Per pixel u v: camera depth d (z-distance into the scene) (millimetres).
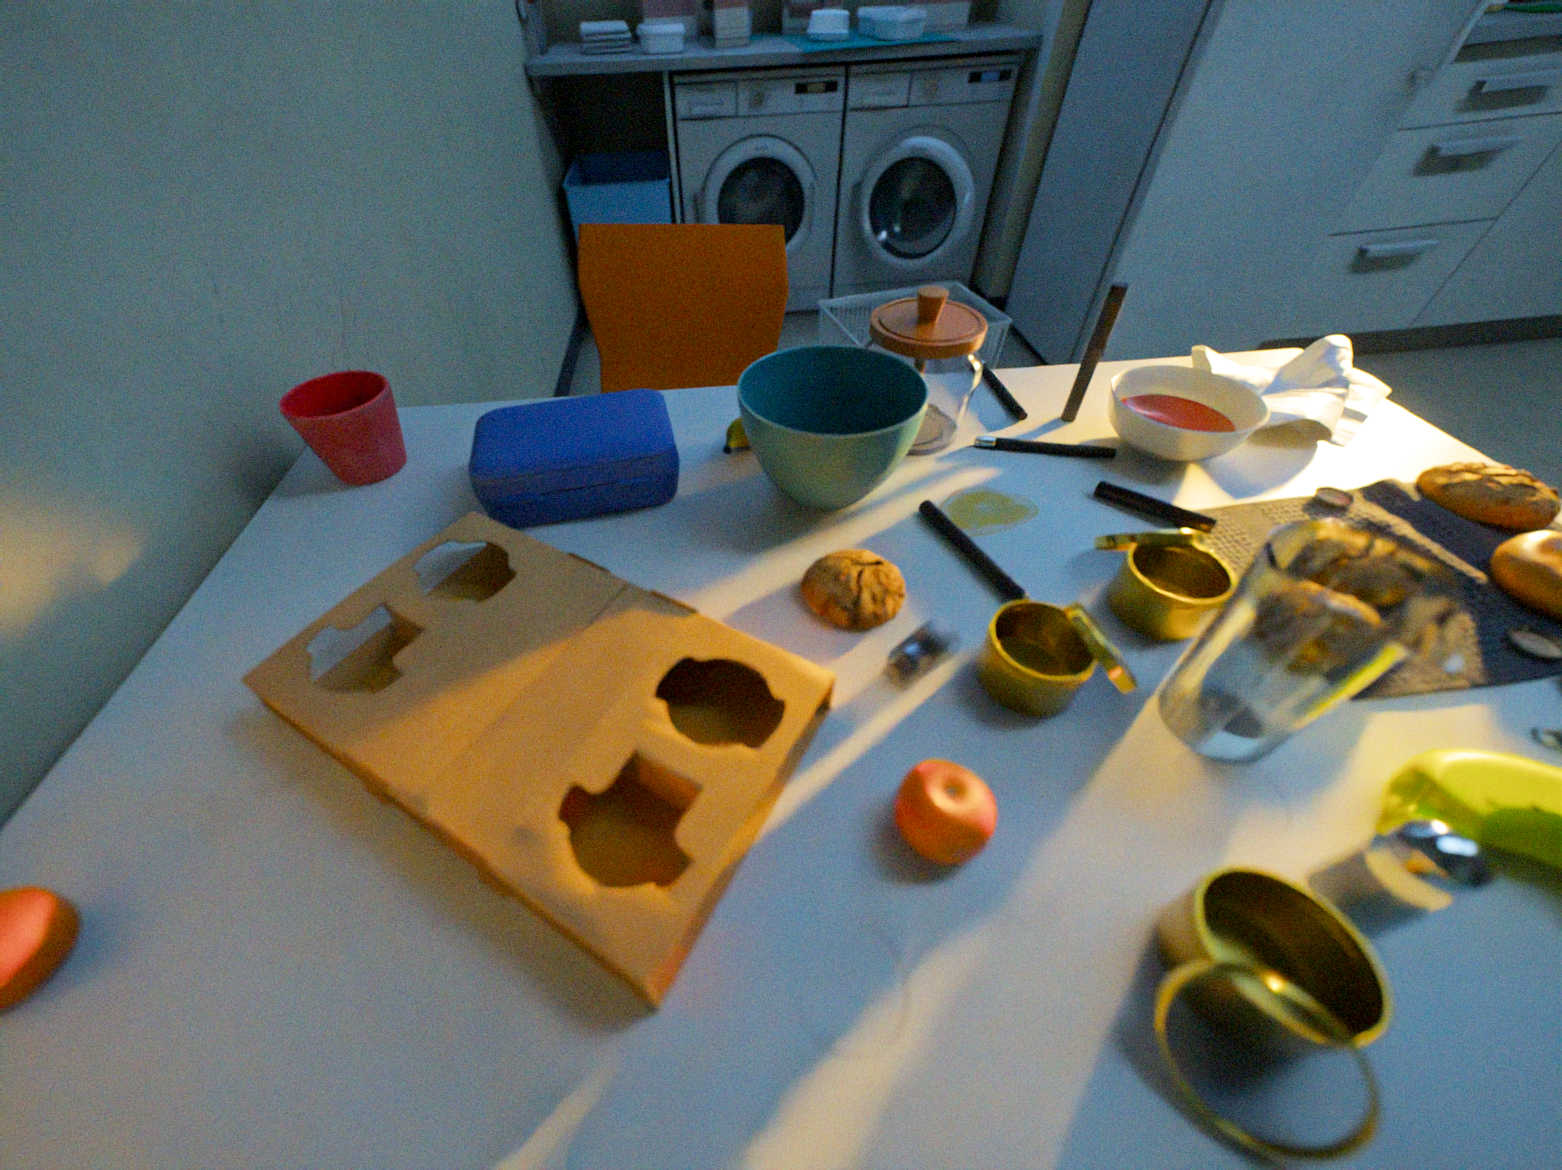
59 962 370
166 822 438
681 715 482
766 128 2252
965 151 2355
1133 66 1767
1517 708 471
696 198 2393
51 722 493
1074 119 2038
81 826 439
